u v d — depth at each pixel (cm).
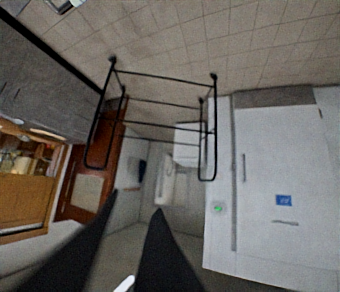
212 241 133.4
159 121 281.6
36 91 111.1
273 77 135.5
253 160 136.1
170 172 635.7
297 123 129.7
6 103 92.0
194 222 322.0
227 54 117.9
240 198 130.4
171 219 344.4
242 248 116.8
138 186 377.1
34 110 110.4
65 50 125.5
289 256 102.1
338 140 116.8
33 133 145.5
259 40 100.9
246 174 134.8
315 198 107.1
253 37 99.4
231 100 171.6
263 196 123.4
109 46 120.2
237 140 148.2
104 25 101.0
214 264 126.2
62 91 133.5
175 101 204.1
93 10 90.1
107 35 109.5
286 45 100.7
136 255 205.8
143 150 404.0
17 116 98.3
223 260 124.5
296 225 106.8
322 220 100.7
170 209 351.1
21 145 411.4
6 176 122.5
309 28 85.3
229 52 115.6
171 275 5.6
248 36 99.3
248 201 126.9
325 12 74.1
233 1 78.6
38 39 112.0
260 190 125.8
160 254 6.8
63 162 182.2
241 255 120.5
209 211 143.5
